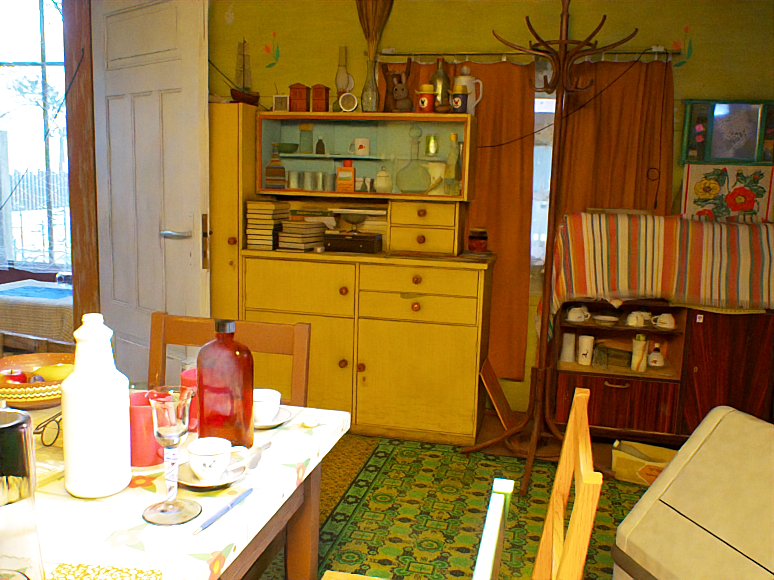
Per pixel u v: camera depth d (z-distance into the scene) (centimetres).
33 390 128.2
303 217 357.3
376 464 304.0
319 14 364.9
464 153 323.5
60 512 94.5
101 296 314.2
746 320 289.5
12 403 128.9
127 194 290.7
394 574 219.7
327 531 245.1
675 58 330.7
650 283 300.0
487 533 71.1
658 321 305.2
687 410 299.8
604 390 306.4
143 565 82.7
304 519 134.2
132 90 280.4
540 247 354.4
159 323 172.2
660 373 306.4
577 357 332.7
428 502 269.7
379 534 244.2
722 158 330.7
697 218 320.4
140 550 85.9
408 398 330.2
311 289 333.2
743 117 325.6
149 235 283.5
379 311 327.3
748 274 293.3
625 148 337.1
